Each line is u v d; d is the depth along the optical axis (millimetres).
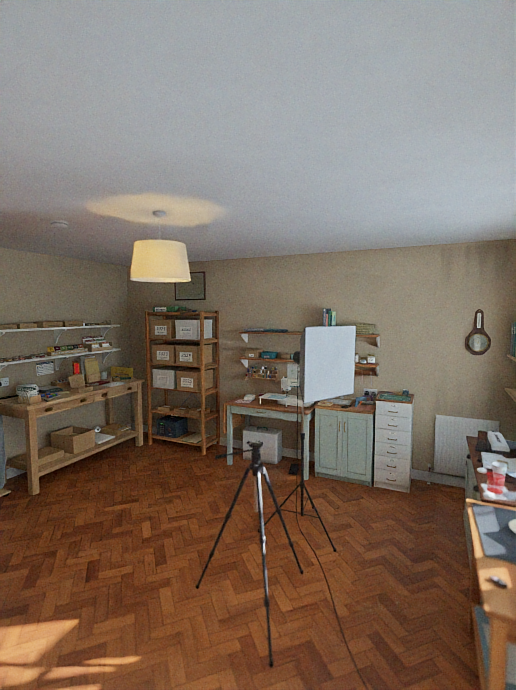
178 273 2450
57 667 1949
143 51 972
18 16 862
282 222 2830
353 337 2903
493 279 3626
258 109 1246
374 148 1548
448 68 1044
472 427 3742
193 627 2179
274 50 967
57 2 823
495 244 3597
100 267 5134
